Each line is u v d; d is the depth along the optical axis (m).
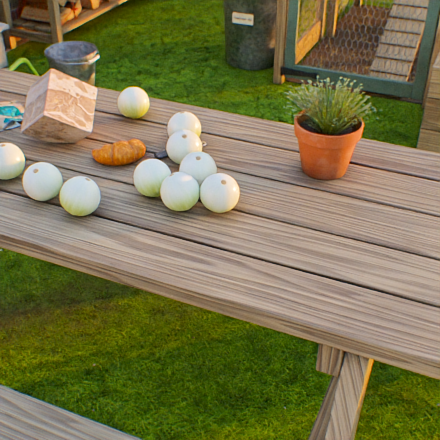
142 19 4.812
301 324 1.122
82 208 1.337
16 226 1.346
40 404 1.342
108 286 2.334
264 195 1.451
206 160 1.427
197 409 1.889
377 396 1.933
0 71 2.027
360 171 1.540
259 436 1.814
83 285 2.338
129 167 1.548
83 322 2.182
